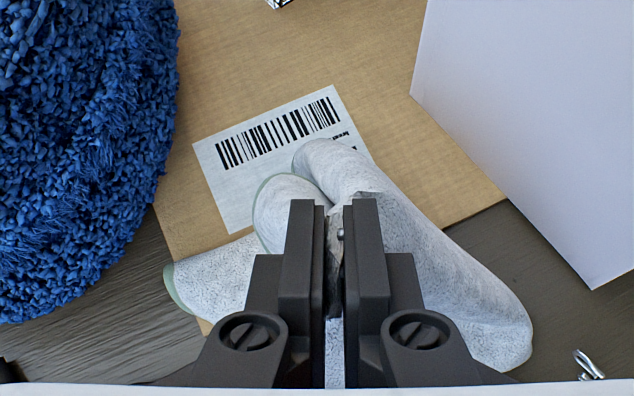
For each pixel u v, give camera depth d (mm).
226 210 285
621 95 172
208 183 290
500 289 219
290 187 205
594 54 171
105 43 217
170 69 264
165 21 268
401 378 83
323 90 304
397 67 307
